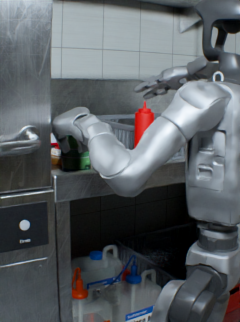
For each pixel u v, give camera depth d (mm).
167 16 1987
